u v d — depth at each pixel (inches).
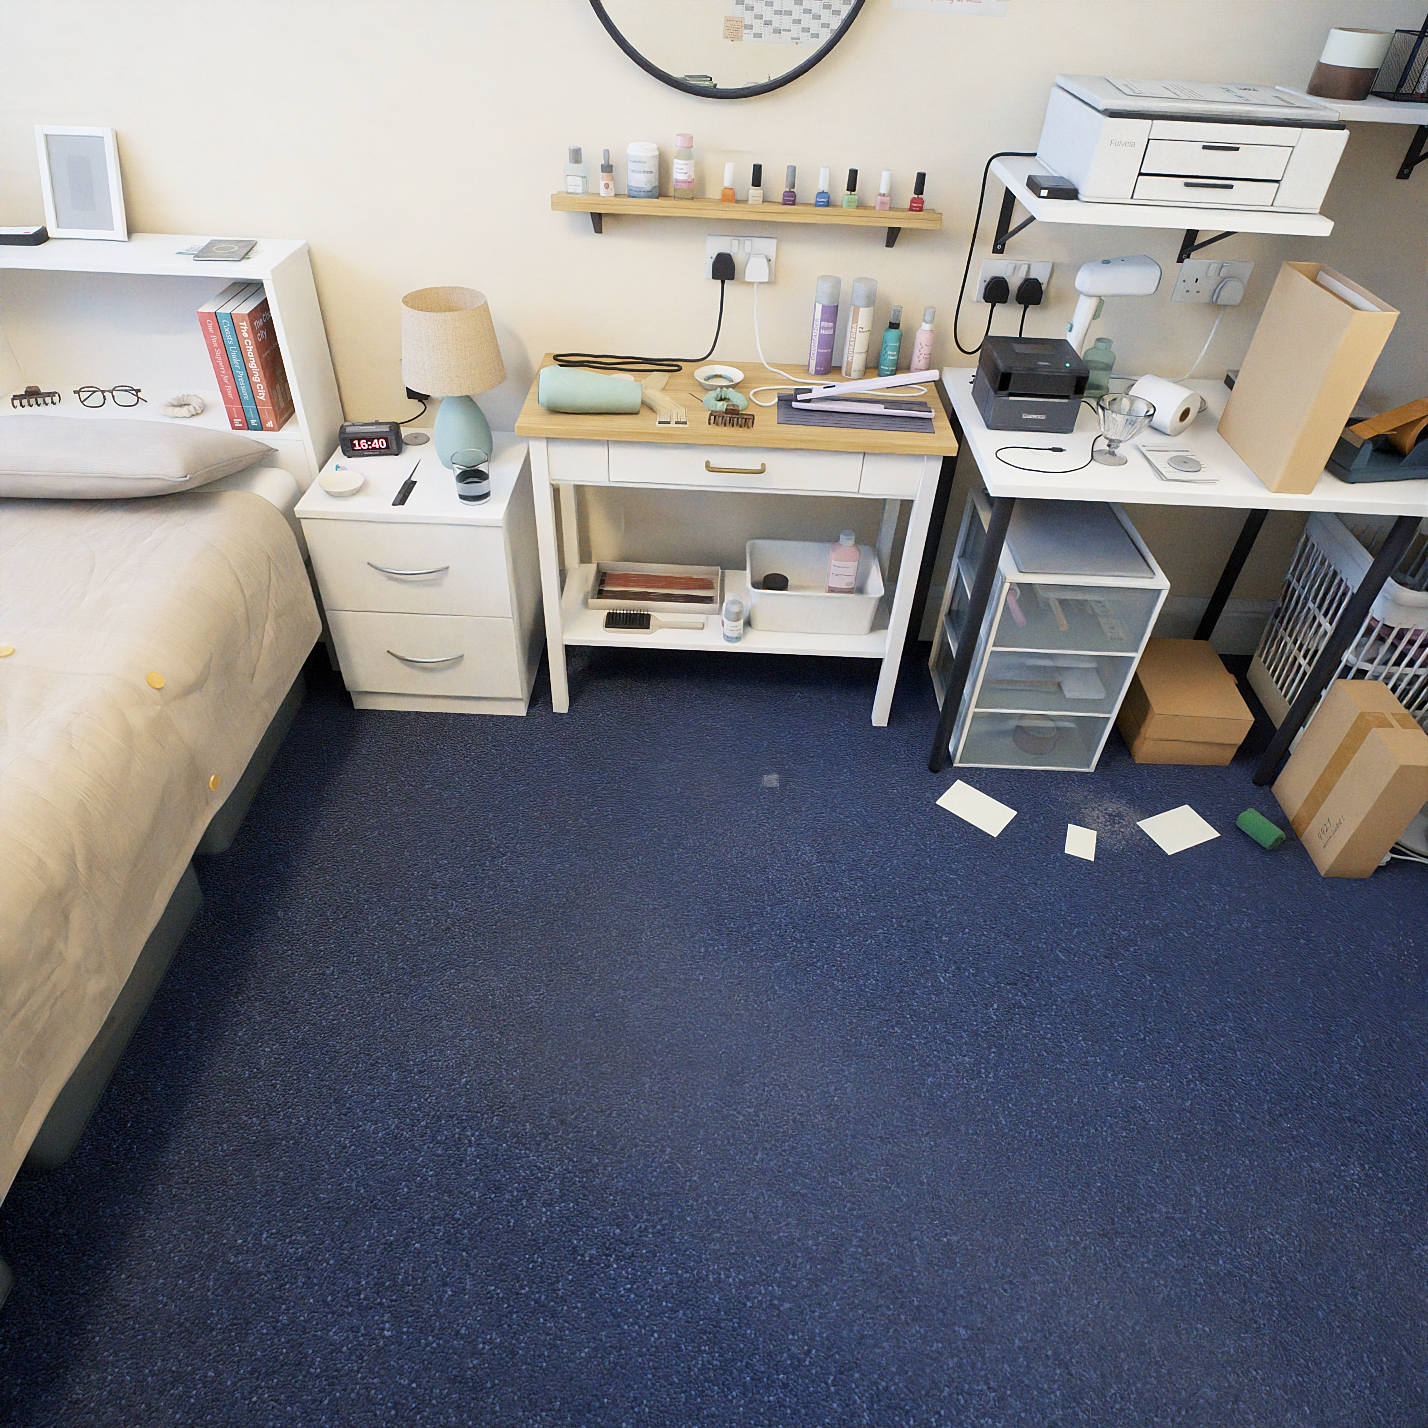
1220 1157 61.26
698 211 73.19
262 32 69.29
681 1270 55.03
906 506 93.15
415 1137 60.22
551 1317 52.96
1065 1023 68.21
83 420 70.85
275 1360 50.88
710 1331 52.75
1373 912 76.94
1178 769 88.89
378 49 69.84
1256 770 87.17
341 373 85.65
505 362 84.73
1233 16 67.54
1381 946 74.41
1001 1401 50.79
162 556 64.60
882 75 70.29
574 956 70.84
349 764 85.09
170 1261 54.29
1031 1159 60.70
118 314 81.61
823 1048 66.00
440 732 88.73
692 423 73.42
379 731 88.50
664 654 99.06
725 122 72.44
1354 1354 53.07
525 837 79.44
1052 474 68.42
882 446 72.43
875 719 91.24
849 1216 57.65
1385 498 67.71
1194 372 84.07
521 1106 62.02
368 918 72.67
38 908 47.17
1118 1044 67.10
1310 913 76.61
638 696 93.78
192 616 61.60
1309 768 81.83
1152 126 59.84
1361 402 77.38
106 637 58.09
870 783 85.88
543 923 72.97
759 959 71.29
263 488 77.66
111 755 53.26
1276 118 60.25
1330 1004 70.24
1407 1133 62.94
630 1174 59.03
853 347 79.82
